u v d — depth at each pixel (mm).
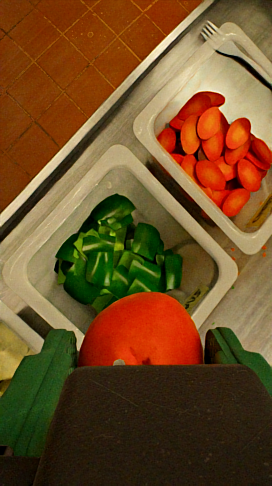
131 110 405
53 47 1225
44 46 1219
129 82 383
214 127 374
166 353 125
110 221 351
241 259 430
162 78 413
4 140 1189
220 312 424
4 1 1191
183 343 132
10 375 315
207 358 143
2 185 1185
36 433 81
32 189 361
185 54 419
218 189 385
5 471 57
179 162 378
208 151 379
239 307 429
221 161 385
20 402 91
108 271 342
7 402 91
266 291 436
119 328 130
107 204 356
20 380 102
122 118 403
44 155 1215
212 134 373
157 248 368
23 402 91
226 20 431
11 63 1195
